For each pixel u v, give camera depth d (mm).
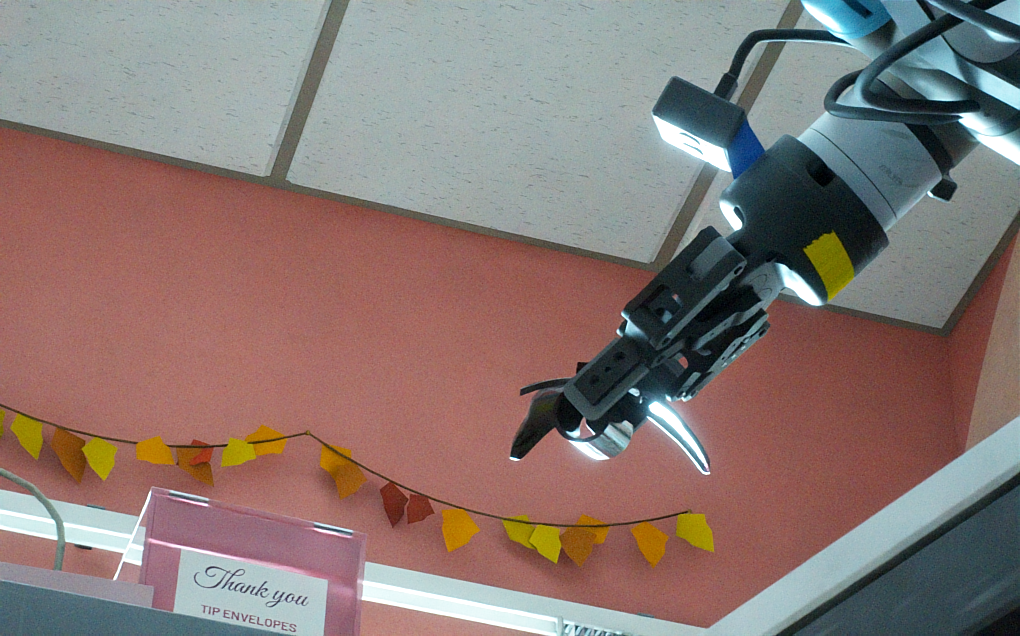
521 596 3857
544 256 4394
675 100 1409
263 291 4187
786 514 4213
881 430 4373
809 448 4307
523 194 4303
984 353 4369
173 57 4106
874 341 4486
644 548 4047
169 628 1038
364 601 3897
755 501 4211
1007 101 1280
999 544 686
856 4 1253
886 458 4340
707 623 4045
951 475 710
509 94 4137
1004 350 4293
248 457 3945
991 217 4311
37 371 3978
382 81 4130
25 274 4078
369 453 4058
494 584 3979
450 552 3991
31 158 4216
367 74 4121
